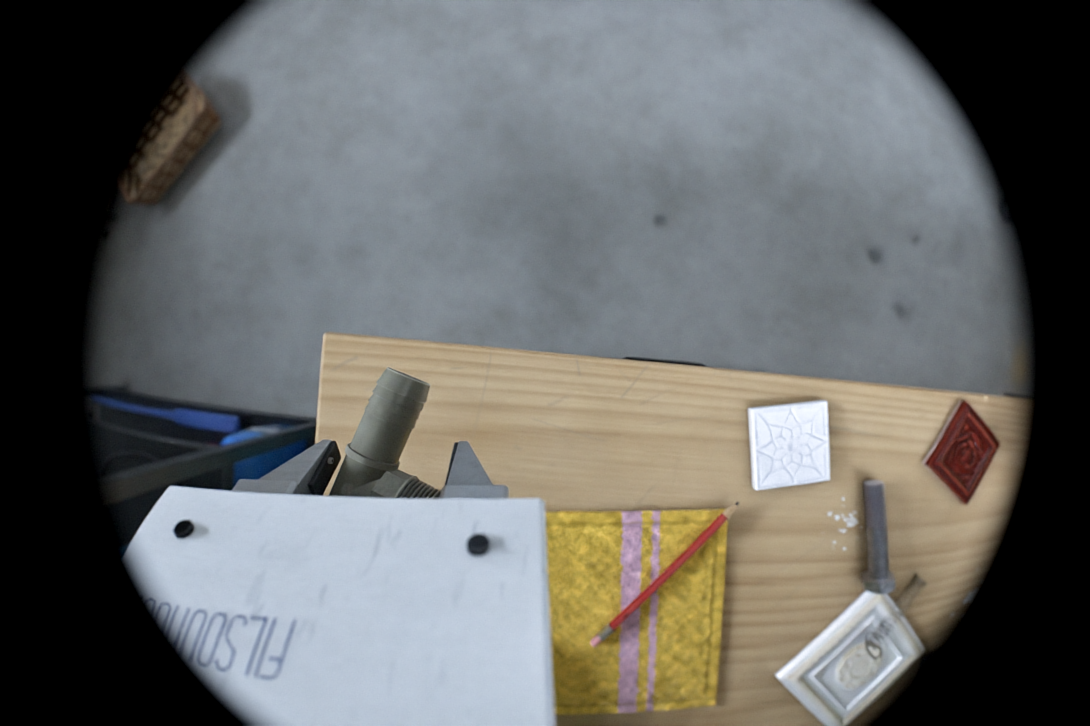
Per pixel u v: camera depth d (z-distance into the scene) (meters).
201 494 0.115
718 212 1.251
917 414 0.352
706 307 1.252
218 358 1.231
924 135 1.260
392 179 1.236
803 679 0.345
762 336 1.255
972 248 1.266
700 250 1.251
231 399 1.233
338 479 0.162
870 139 1.257
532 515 0.119
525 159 1.241
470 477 0.152
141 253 1.224
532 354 0.347
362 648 0.084
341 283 1.236
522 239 1.243
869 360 1.261
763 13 1.249
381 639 0.086
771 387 0.350
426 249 1.239
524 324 1.245
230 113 1.225
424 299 1.240
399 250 1.238
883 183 1.259
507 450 0.347
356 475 0.160
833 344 1.259
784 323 1.256
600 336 1.248
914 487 0.352
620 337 1.249
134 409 1.046
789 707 0.352
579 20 1.240
